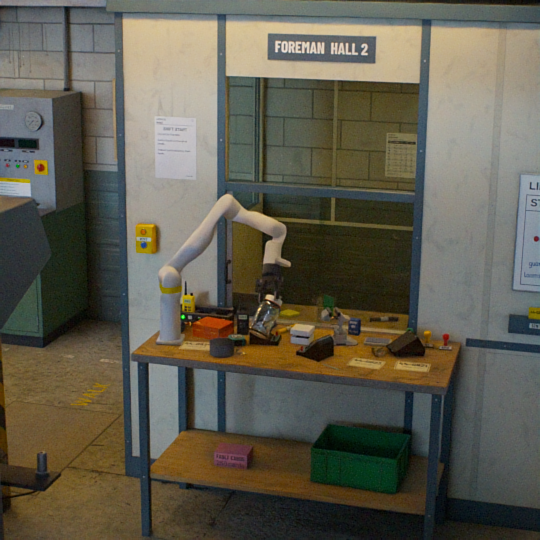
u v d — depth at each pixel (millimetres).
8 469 2639
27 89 8025
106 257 8215
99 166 8046
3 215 2496
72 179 7911
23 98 7550
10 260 2545
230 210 5027
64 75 7880
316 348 4853
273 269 4776
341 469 4984
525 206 4889
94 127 7979
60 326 7985
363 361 4866
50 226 7633
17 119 7602
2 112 7619
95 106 7936
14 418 6528
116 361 7502
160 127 5276
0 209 2512
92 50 7835
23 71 8021
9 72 8053
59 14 7835
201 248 5020
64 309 7957
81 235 8137
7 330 7726
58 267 7807
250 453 5212
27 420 6503
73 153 7891
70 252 7978
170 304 5017
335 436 5267
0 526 2529
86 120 7983
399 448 5176
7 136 7655
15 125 7617
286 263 4779
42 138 7586
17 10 7914
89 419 6532
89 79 7897
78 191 8025
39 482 2575
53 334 7883
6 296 2540
